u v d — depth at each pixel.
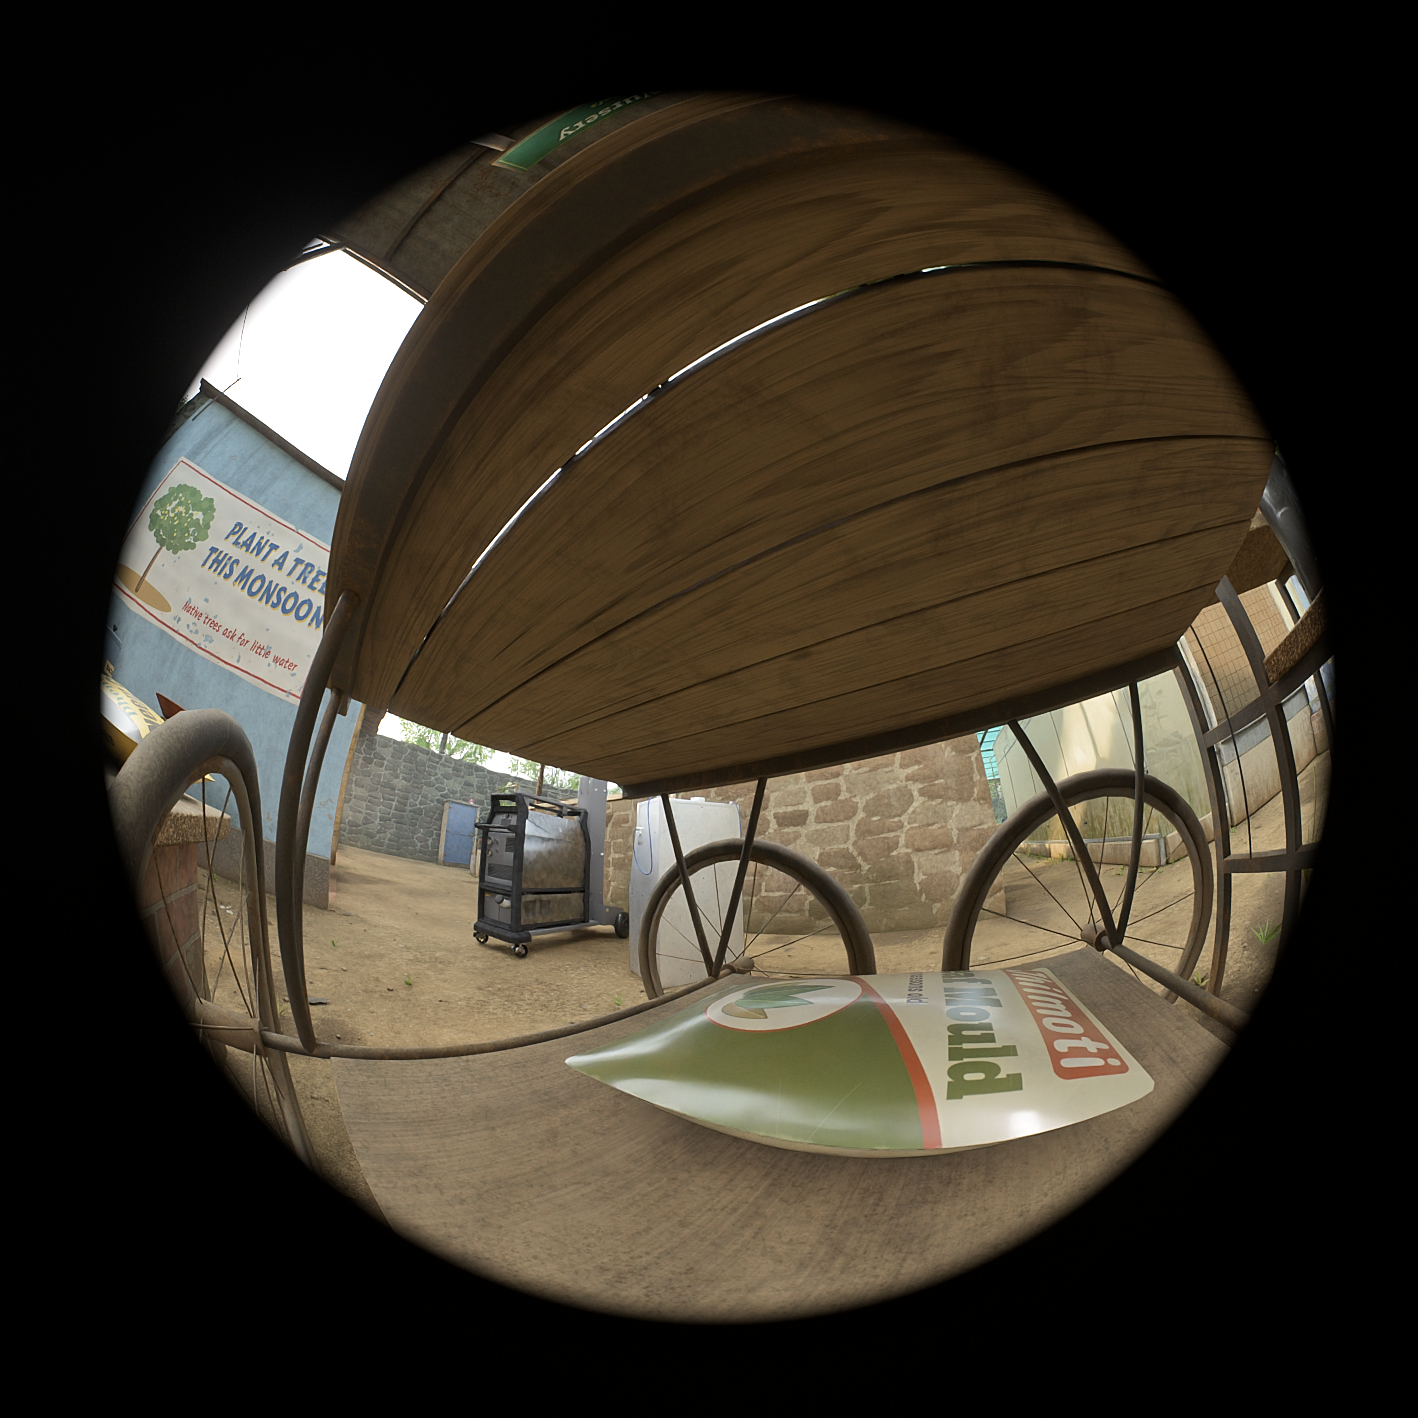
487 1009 0.726
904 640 0.322
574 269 0.054
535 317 0.075
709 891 1.479
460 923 1.728
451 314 0.053
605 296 0.080
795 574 0.246
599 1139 0.116
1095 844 1.734
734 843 0.755
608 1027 0.308
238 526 0.634
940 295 0.067
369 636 0.265
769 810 2.502
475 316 0.059
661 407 0.135
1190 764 0.856
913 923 1.686
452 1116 0.090
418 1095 0.094
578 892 1.926
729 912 0.612
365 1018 0.386
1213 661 0.777
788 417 0.141
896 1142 0.073
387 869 3.243
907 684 0.408
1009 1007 0.133
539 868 1.663
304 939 0.566
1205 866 0.175
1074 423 0.098
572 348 0.100
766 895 2.272
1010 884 2.218
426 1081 0.115
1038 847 3.292
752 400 0.133
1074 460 0.120
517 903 1.445
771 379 0.122
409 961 0.879
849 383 0.120
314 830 1.078
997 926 1.298
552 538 0.204
